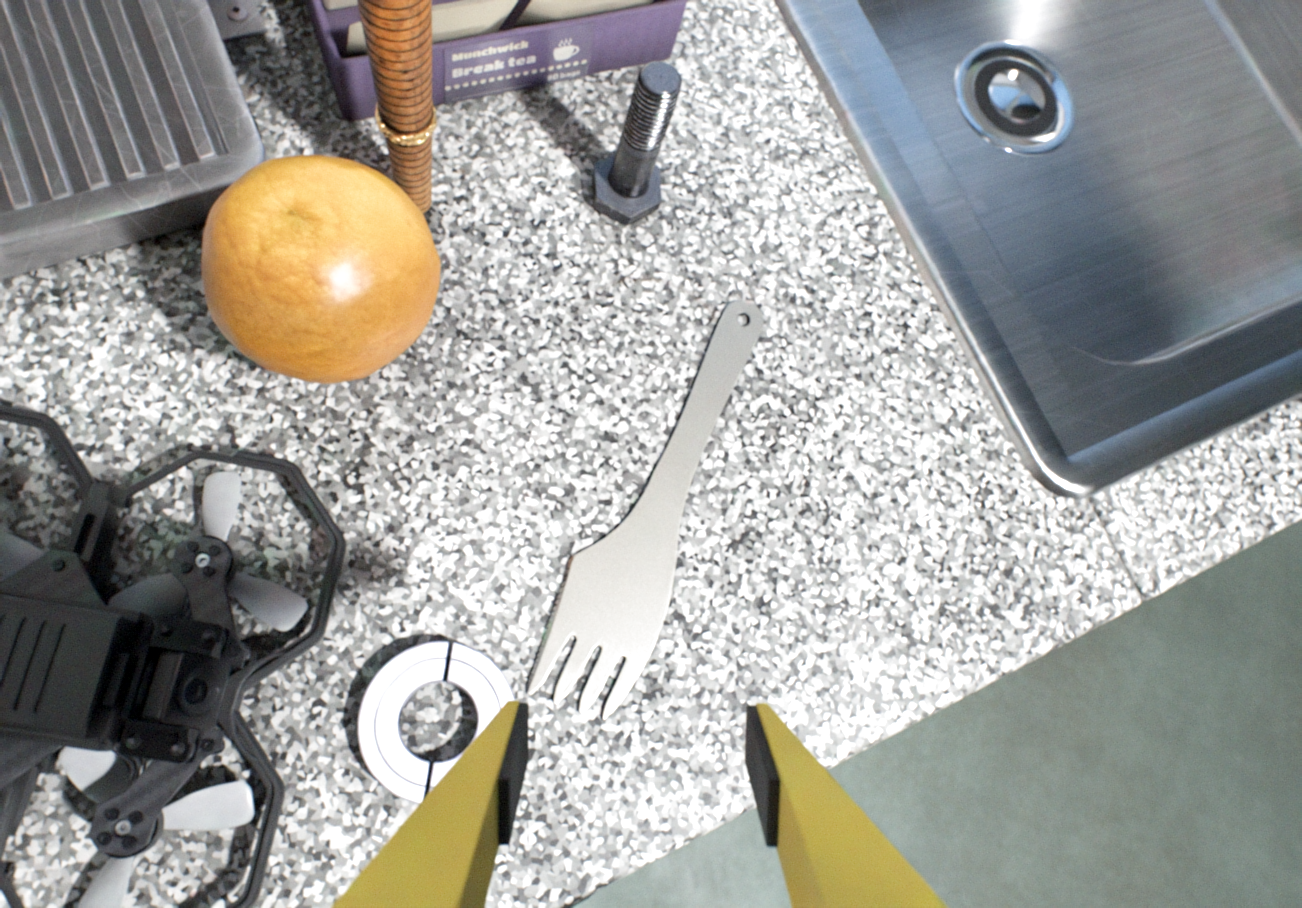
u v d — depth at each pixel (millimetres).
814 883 134
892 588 365
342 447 343
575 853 318
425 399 353
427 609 332
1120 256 645
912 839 1235
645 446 364
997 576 374
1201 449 409
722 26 428
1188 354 419
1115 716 1334
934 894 130
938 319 404
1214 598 1416
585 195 390
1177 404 410
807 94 425
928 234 410
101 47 366
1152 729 1338
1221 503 403
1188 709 1357
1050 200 648
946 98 658
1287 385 422
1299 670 1407
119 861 282
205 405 338
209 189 337
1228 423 411
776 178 409
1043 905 1240
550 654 333
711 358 377
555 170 391
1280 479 412
